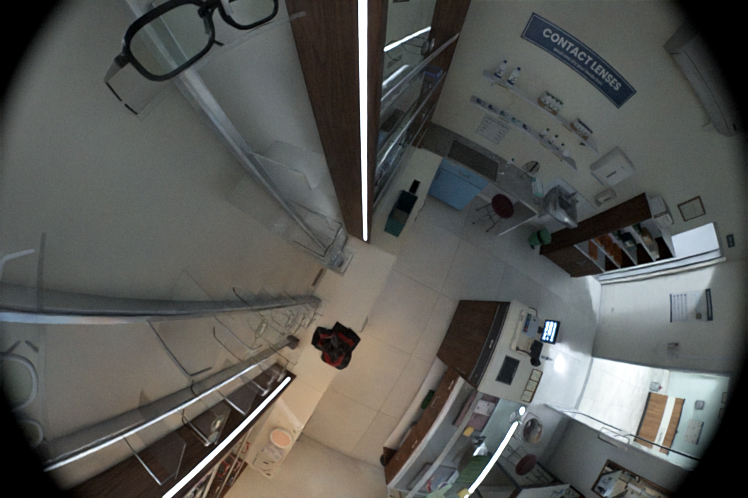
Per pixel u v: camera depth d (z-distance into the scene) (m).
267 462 0.751
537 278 1.977
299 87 0.291
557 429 1.242
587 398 1.323
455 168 1.620
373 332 1.818
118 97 0.056
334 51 0.212
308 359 1.037
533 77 0.783
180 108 0.133
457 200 2.023
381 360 1.728
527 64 0.732
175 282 0.230
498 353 0.933
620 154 0.633
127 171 0.106
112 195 0.098
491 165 1.548
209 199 0.247
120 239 0.121
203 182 0.222
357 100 0.296
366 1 0.125
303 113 0.349
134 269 0.149
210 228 0.273
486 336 1.128
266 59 0.193
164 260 0.198
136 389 0.148
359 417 1.522
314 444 1.342
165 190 0.166
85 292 0.078
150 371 0.186
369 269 1.219
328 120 0.380
